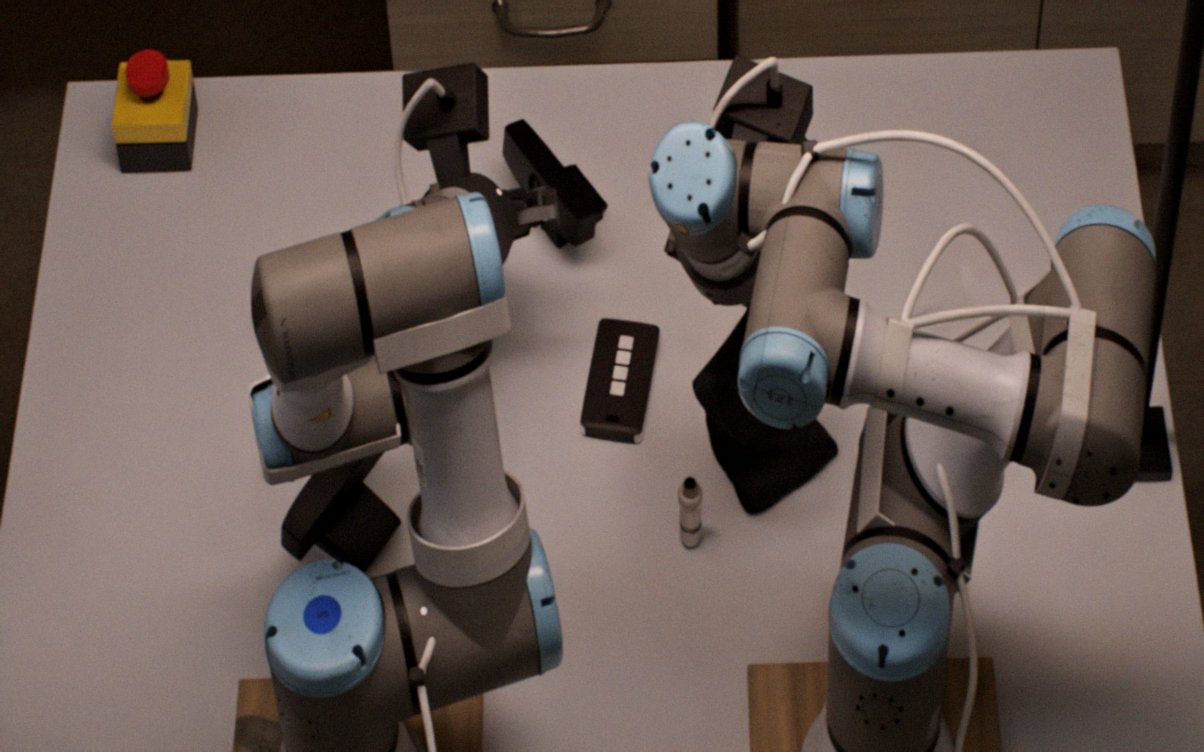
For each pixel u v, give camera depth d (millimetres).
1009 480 2256
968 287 2374
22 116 3756
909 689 1920
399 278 1828
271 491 2274
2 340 3532
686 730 2131
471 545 1914
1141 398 1798
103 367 2354
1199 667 2148
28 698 2166
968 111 2491
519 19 3194
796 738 2108
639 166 2466
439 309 1840
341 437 2016
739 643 2174
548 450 2289
